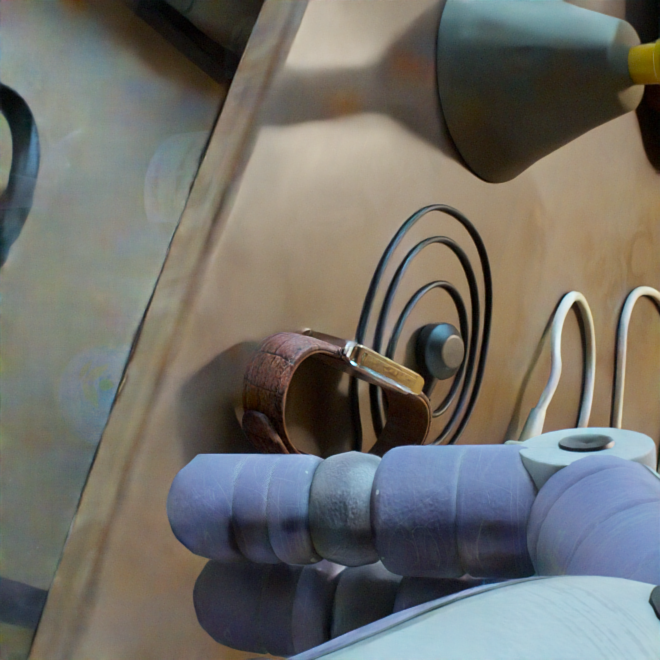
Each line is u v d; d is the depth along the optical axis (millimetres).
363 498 127
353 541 127
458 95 370
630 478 106
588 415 479
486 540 120
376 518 124
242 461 136
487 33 366
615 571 88
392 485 124
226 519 131
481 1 371
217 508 132
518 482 120
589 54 355
